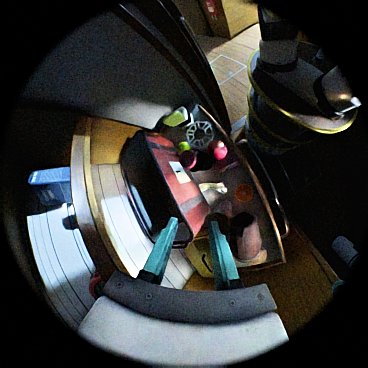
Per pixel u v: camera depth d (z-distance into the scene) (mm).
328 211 416
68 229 179
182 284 376
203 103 456
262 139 585
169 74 232
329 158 395
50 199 103
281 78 144
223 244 88
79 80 91
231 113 1027
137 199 442
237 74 817
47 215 128
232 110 1011
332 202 385
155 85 255
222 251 78
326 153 414
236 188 349
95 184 356
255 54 167
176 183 316
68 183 134
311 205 583
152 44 108
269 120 379
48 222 123
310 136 250
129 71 160
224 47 719
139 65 157
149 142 317
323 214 463
